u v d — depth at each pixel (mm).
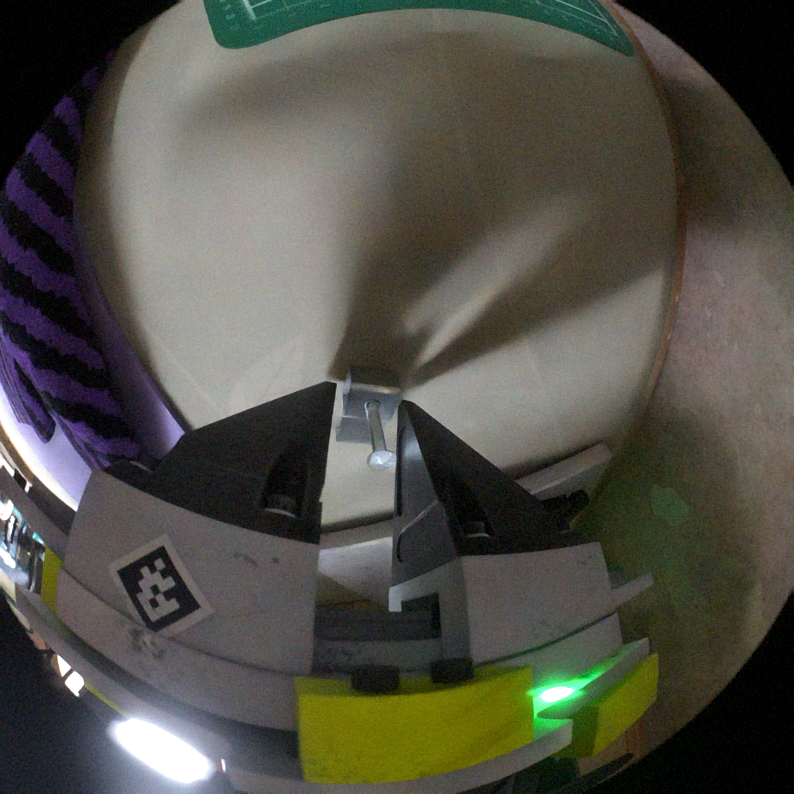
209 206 58
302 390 84
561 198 72
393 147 59
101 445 62
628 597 50
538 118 53
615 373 128
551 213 75
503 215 75
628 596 51
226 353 86
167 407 90
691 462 127
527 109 52
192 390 91
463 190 69
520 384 118
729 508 79
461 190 69
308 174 60
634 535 200
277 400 74
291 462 56
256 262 72
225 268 70
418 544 62
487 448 141
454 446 82
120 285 61
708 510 102
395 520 78
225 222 62
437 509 58
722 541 78
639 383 139
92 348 59
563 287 93
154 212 52
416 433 82
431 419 95
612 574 62
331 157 58
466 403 119
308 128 51
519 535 53
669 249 85
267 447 55
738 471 76
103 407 64
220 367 89
